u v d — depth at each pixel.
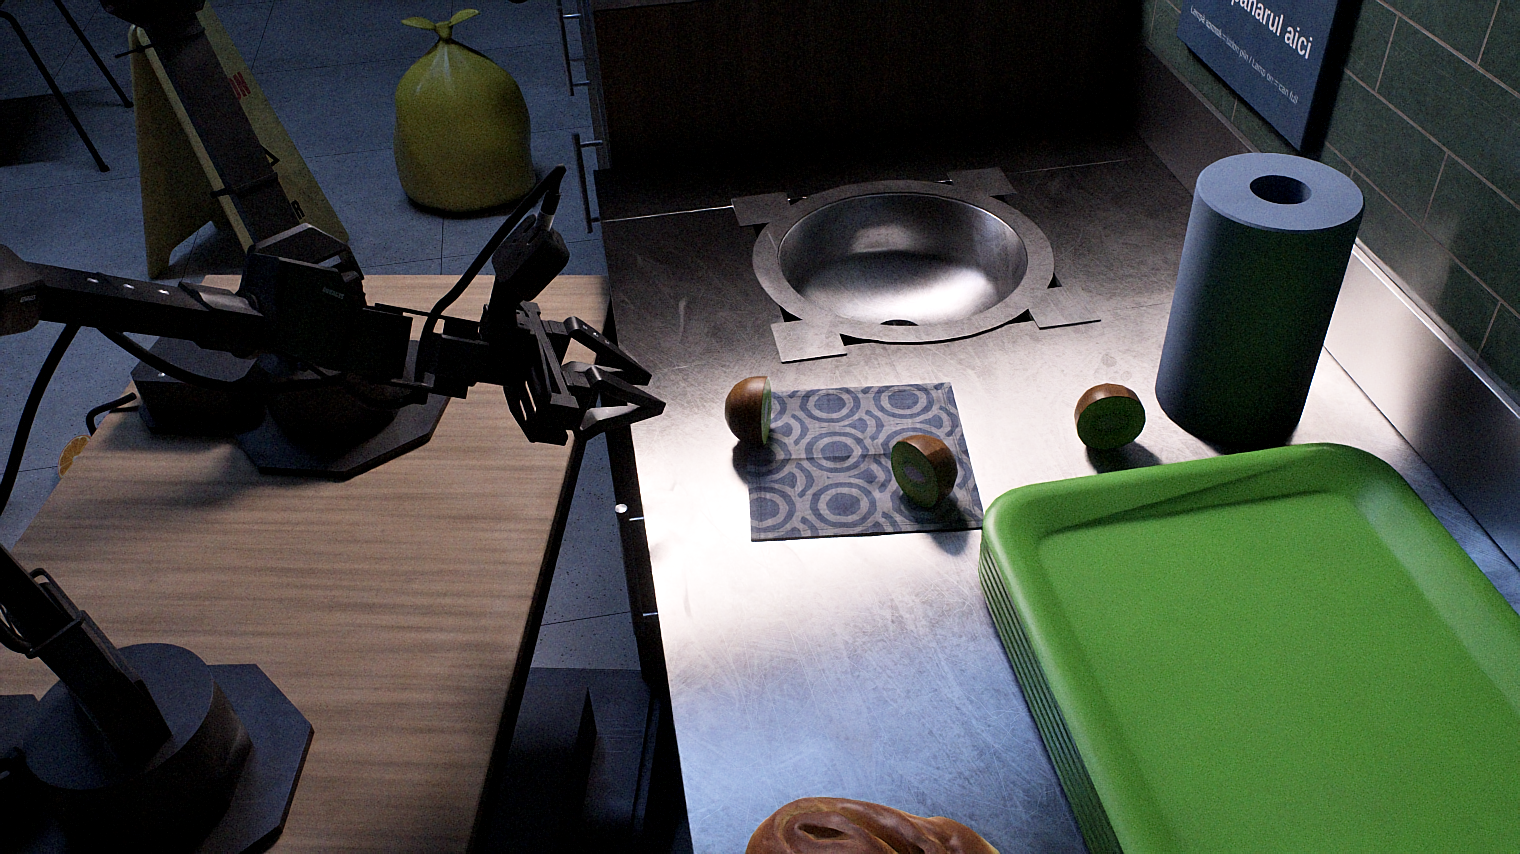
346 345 0.842
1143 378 1.097
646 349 1.154
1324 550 0.866
